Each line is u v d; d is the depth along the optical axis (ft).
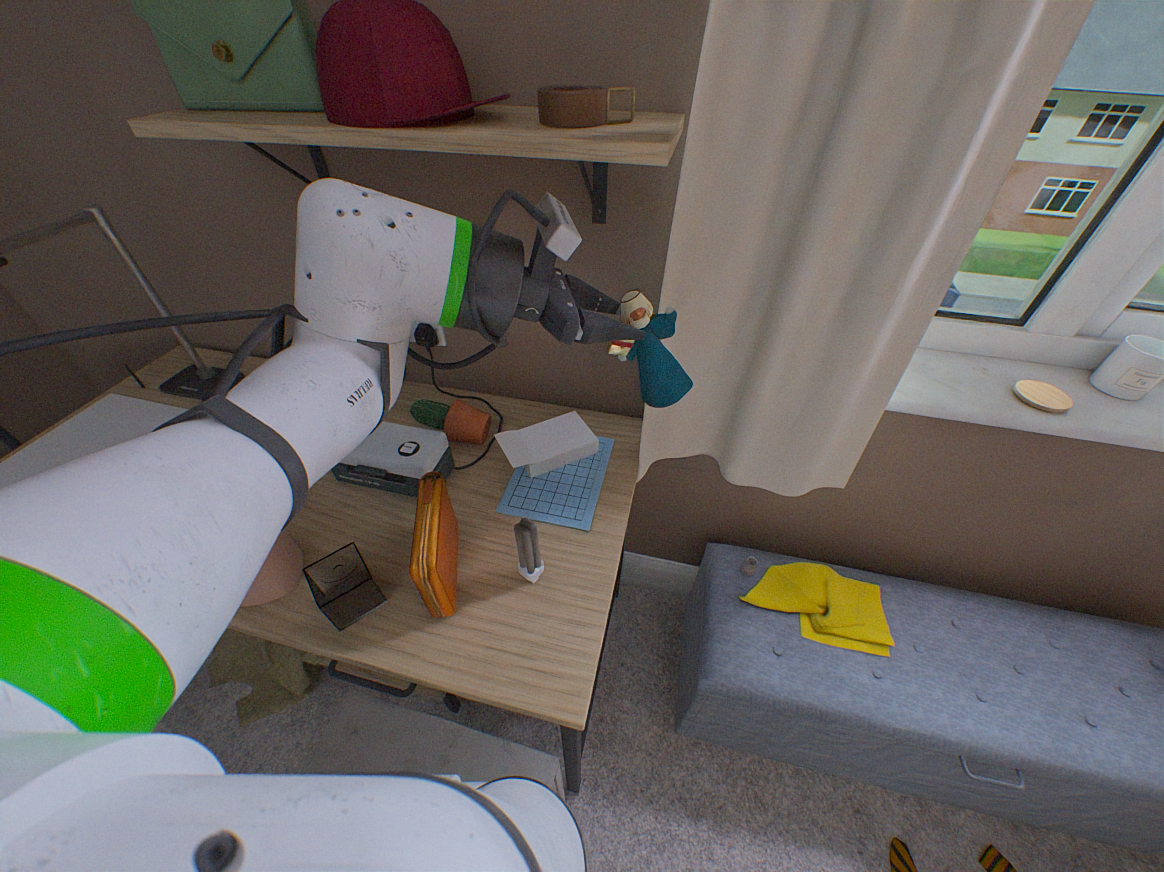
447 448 2.820
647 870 3.350
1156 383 2.612
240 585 0.796
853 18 1.595
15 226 3.598
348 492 2.808
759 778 3.761
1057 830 3.332
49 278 3.938
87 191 3.187
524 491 2.810
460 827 0.362
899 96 1.631
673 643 4.569
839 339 2.240
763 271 2.300
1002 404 2.680
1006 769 2.776
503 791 1.048
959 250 1.966
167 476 0.737
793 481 2.900
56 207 3.358
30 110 2.849
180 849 0.313
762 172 1.891
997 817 3.558
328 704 4.149
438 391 3.540
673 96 2.047
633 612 4.803
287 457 0.980
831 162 1.770
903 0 1.410
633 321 1.726
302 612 2.251
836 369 2.319
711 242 2.179
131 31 2.385
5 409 4.334
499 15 1.993
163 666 0.625
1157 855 3.369
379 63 1.684
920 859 3.383
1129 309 2.731
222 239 3.199
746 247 2.128
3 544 0.539
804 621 3.240
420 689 3.650
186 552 0.687
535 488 2.827
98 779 0.378
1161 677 2.960
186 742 0.468
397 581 2.377
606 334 1.572
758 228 2.077
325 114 2.050
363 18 1.641
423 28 1.708
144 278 3.034
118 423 3.236
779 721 3.097
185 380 3.562
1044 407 2.605
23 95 2.787
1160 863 3.336
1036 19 1.402
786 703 2.908
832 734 3.036
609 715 4.101
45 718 0.485
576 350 3.132
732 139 1.881
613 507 2.733
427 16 1.724
